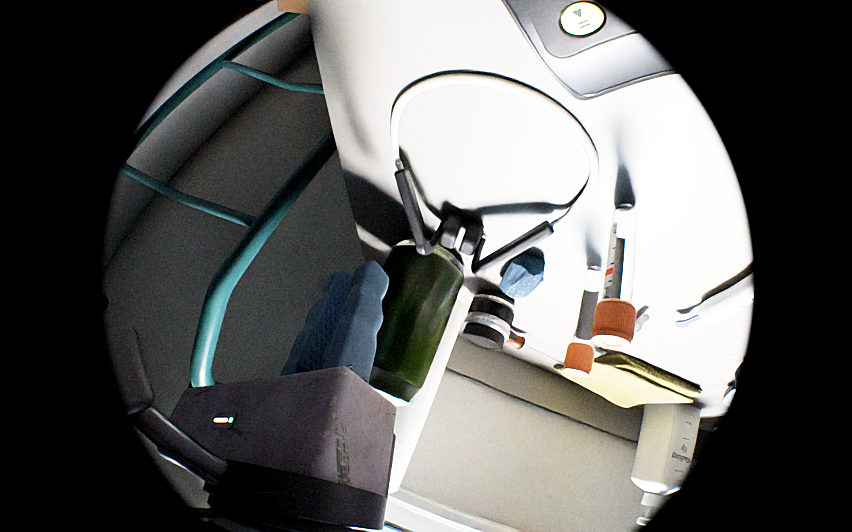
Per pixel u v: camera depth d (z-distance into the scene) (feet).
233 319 1.569
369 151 0.616
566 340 1.089
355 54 0.425
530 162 0.486
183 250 1.706
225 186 1.921
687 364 0.862
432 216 0.736
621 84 0.275
